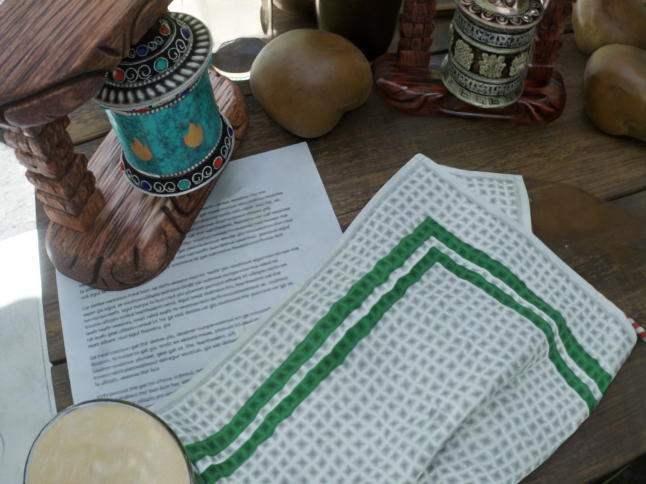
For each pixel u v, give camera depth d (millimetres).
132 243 422
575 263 445
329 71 452
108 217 433
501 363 368
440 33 573
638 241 454
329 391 373
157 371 406
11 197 1600
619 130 484
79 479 256
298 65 452
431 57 523
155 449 264
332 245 453
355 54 467
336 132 509
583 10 515
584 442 376
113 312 428
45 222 469
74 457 261
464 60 451
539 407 373
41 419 590
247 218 466
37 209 476
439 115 515
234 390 383
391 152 498
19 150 363
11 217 1565
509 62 440
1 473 557
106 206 438
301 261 447
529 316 397
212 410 376
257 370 388
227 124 439
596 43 514
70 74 274
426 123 513
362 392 378
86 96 291
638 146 503
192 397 383
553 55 485
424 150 499
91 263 417
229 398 380
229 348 407
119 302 432
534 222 463
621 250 450
